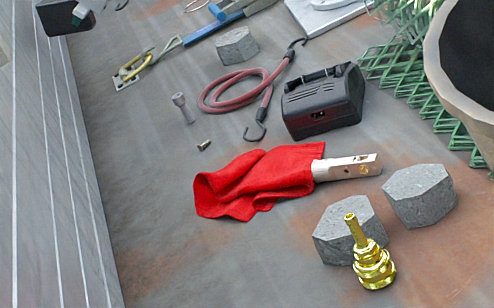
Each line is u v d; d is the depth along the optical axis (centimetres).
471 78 53.0
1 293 53.8
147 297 88.9
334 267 79.4
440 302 69.5
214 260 89.1
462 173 82.7
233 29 134.7
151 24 168.7
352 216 71.5
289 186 92.6
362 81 105.2
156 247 96.5
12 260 59.9
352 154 94.6
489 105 54.5
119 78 149.3
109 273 90.1
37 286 62.4
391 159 90.3
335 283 77.4
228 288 83.9
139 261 95.6
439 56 48.3
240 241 90.0
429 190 77.0
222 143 111.1
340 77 99.8
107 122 135.2
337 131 100.4
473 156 82.4
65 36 189.8
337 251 77.8
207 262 89.4
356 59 114.3
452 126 89.1
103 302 80.7
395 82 103.2
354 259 77.9
